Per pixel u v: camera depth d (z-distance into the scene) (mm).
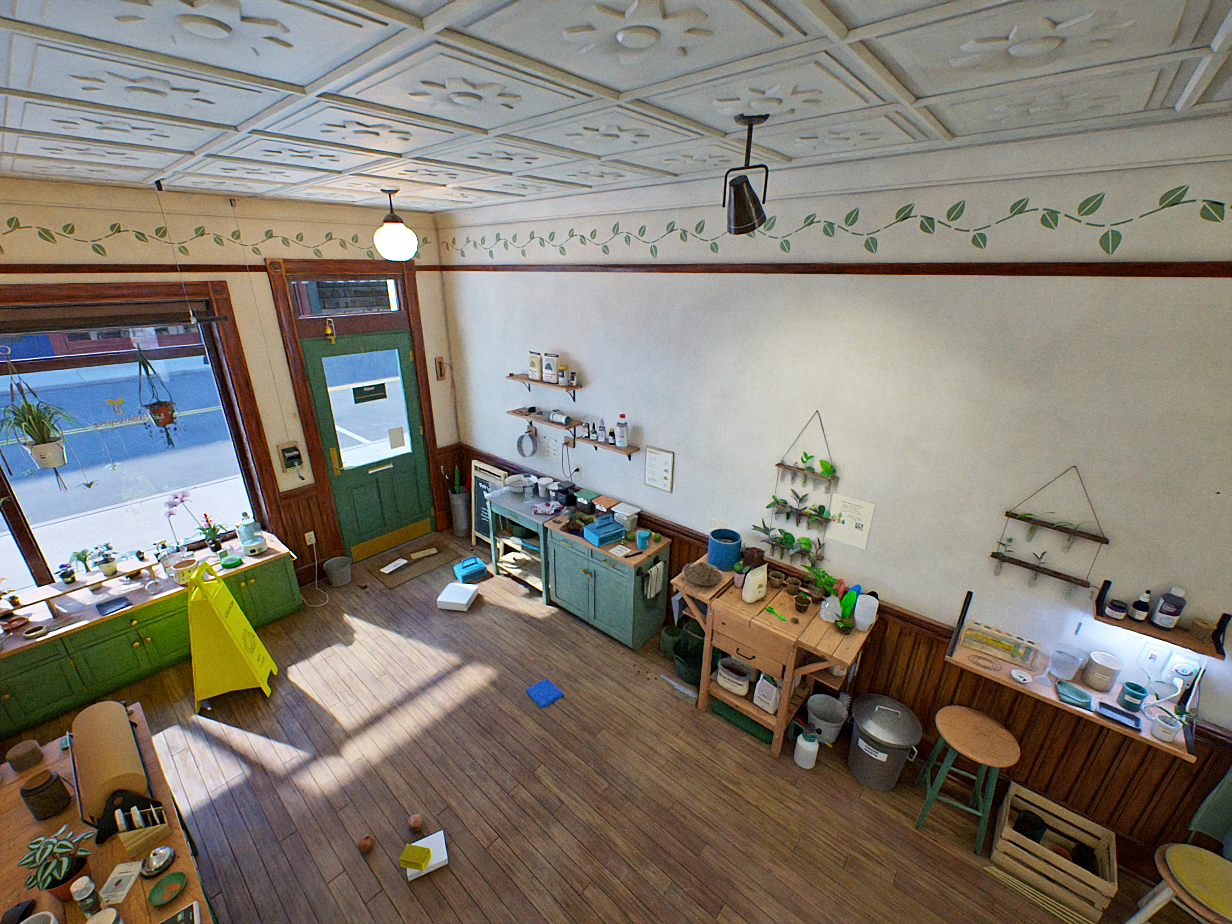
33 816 1724
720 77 1271
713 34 1019
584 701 3306
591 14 928
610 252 3394
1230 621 1939
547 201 3528
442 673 3534
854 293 2488
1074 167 1874
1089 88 1325
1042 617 2339
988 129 1719
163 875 1539
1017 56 1101
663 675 3517
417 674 3526
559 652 3727
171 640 3517
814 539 2984
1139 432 1963
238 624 3230
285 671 3551
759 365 2916
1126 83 1289
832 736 2976
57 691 3130
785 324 2753
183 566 3588
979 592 2483
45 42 1065
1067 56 1125
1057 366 2068
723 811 2638
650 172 2472
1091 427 2050
